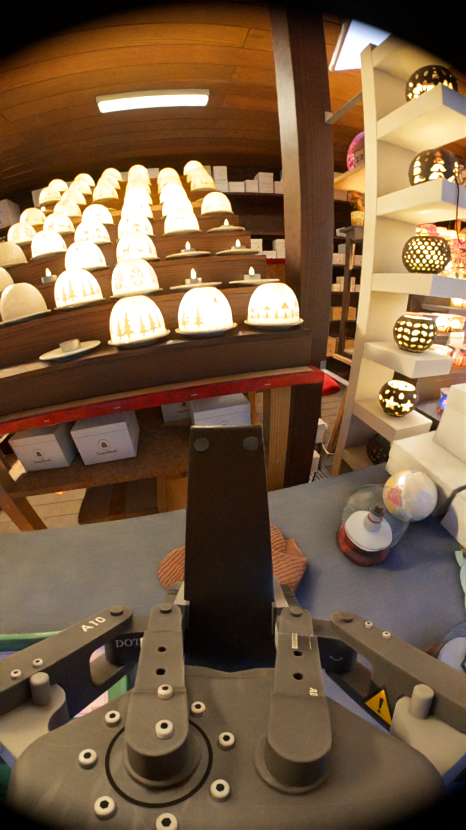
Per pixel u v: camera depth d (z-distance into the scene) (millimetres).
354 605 229
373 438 585
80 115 825
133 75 637
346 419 638
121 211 676
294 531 325
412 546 276
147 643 60
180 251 603
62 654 54
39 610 239
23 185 1349
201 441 131
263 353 440
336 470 727
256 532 110
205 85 761
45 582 272
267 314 418
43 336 445
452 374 532
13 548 316
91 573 287
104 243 568
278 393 488
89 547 322
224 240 607
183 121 1049
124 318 375
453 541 267
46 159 1131
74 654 56
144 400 399
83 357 394
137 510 666
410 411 483
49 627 223
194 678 53
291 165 462
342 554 285
